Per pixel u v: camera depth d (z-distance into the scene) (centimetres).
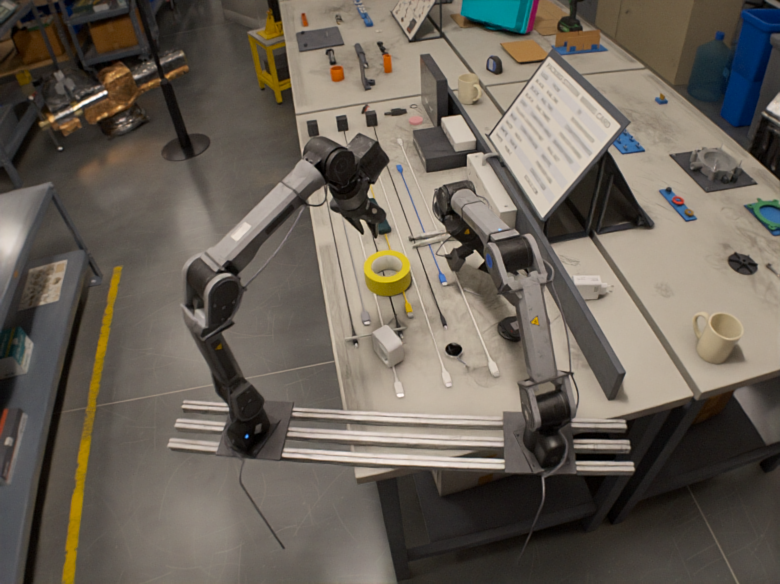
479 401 117.2
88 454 207.9
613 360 110.1
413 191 170.5
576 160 136.2
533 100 156.5
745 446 171.7
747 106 335.7
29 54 467.2
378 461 106.8
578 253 146.9
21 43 457.9
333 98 217.9
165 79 330.6
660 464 145.3
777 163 196.4
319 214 165.5
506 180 154.9
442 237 152.2
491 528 161.6
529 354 94.7
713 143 181.8
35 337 227.0
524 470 102.8
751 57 312.9
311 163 87.0
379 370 124.6
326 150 86.9
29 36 456.0
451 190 117.4
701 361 119.8
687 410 123.7
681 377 117.3
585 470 102.4
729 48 377.4
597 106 133.9
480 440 108.7
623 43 445.0
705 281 136.8
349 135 196.6
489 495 168.8
